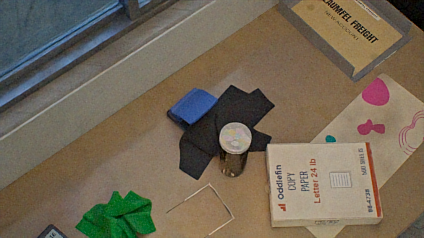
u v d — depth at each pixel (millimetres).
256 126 1774
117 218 1636
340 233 1627
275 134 1763
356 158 1670
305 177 1642
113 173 1699
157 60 1741
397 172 1712
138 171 1703
